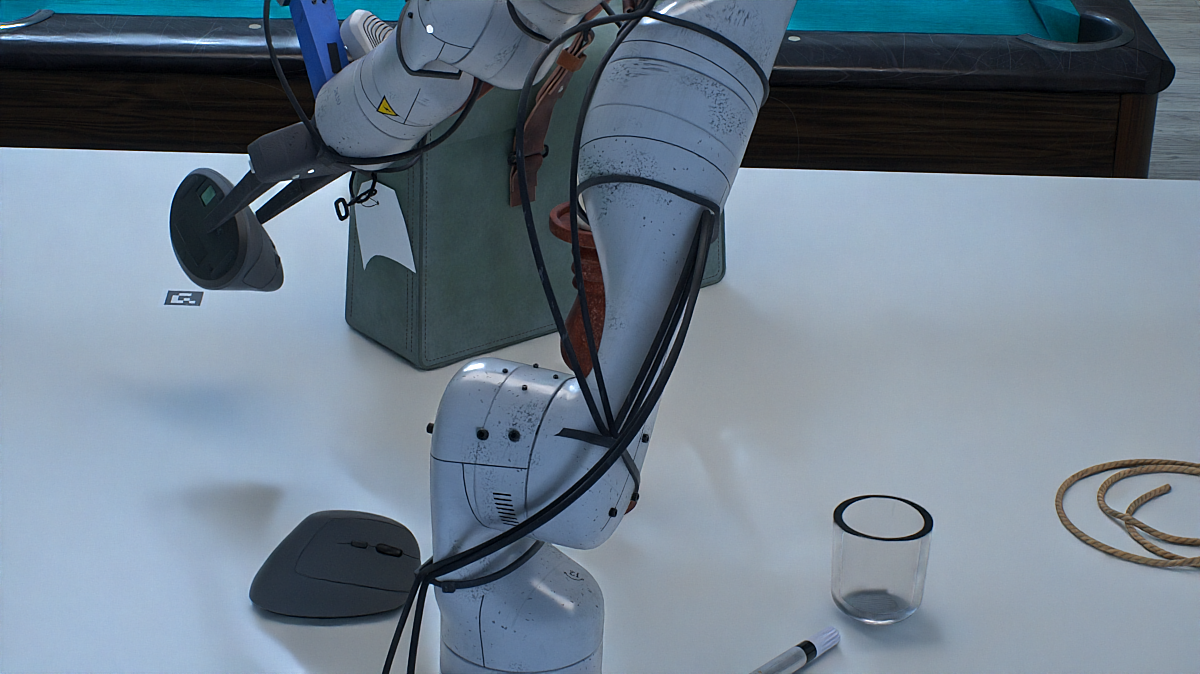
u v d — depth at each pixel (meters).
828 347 2.441
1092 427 2.316
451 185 2.337
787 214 2.715
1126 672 1.967
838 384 2.374
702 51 1.607
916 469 2.237
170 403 2.299
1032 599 2.056
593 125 1.611
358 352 2.400
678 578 2.066
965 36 3.161
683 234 1.583
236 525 2.116
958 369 2.409
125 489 2.162
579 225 2.072
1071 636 2.009
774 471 2.226
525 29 1.891
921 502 2.187
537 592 1.590
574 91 2.386
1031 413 2.336
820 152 3.144
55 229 2.620
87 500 2.144
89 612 1.994
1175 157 5.096
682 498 2.179
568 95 2.383
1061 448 2.279
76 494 2.152
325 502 2.154
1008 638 2.004
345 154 2.048
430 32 1.909
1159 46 3.180
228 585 2.035
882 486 2.209
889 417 2.320
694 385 2.363
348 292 2.424
